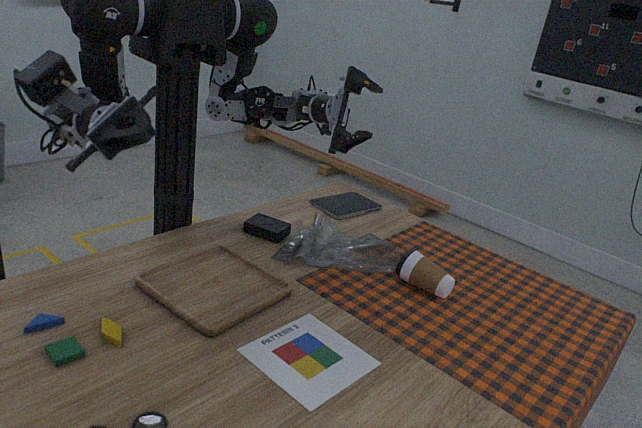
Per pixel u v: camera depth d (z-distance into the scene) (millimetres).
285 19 3964
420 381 822
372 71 3576
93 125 745
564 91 2762
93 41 922
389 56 3466
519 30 2906
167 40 959
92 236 2511
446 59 3217
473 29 3069
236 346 832
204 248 1087
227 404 723
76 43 3115
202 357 798
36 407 673
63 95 785
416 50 3332
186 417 693
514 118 3033
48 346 755
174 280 955
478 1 3014
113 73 956
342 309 965
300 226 1241
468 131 3231
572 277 2860
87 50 928
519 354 920
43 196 2802
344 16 3620
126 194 2969
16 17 2833
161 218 1170
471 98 3171
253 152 3910
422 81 3354
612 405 1974
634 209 2742
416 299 1030
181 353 800
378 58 3523
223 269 1011
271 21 1098
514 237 3181
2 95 2926
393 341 902
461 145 3282
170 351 800
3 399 676
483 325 984
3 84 2909
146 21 934
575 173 2888
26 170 3059
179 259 998
